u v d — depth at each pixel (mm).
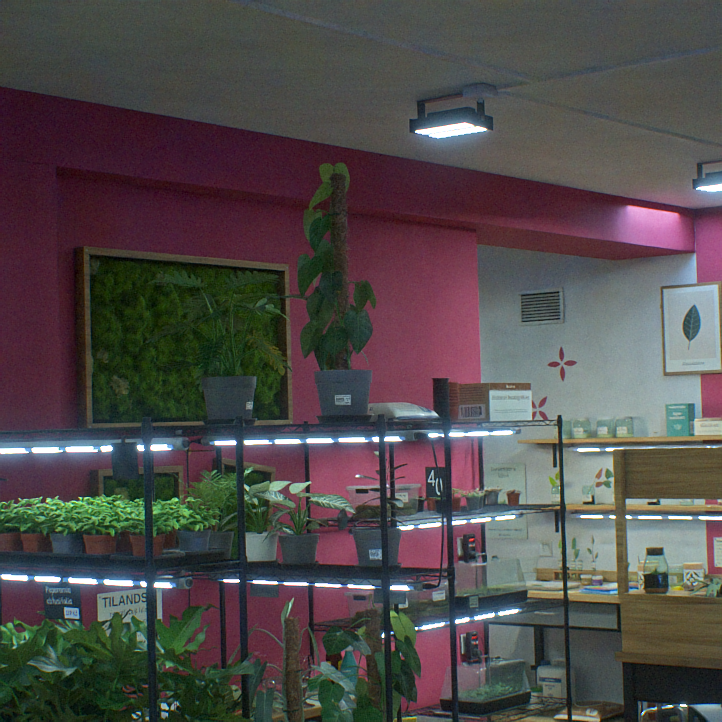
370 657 4831
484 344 9701
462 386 7087
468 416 7062
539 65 5231
